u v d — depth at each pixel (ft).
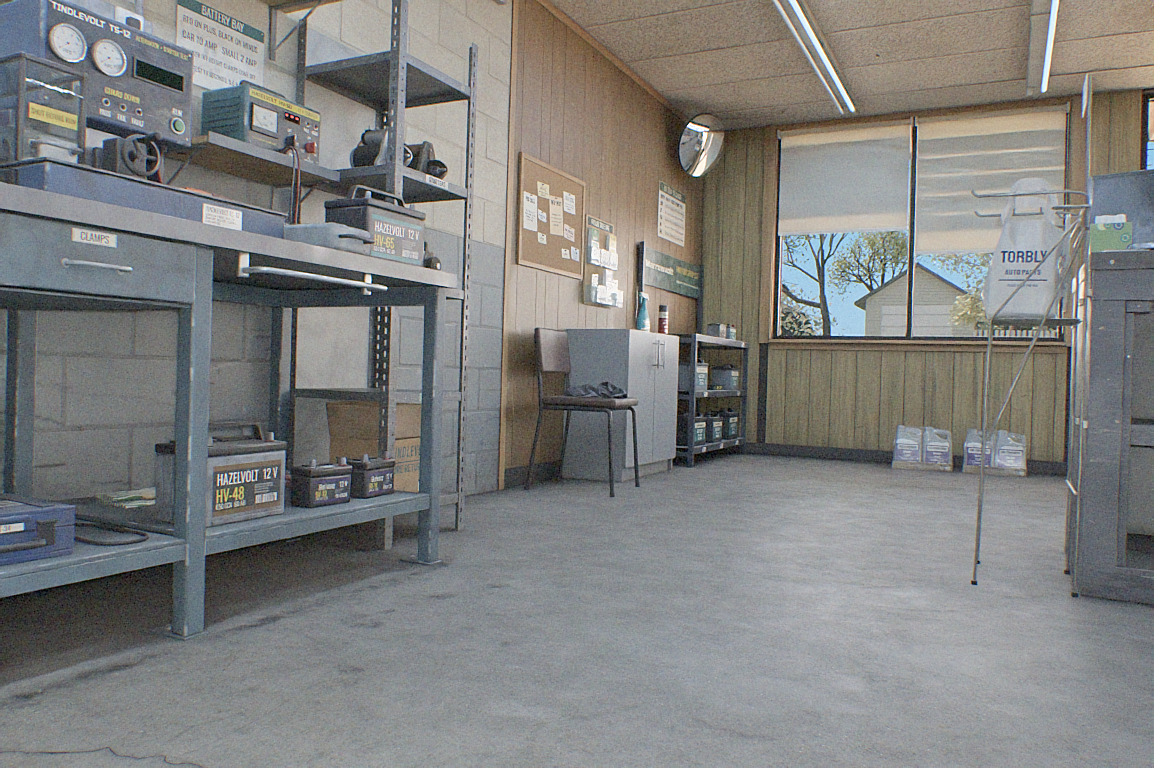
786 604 7.421
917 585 8.246
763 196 22.175
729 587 7.971
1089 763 4.401
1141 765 4.387
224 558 8.503
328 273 7.692
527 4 14.436
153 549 5.732
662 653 6.014
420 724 4.680
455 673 5.490
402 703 4.966
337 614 6.713
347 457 9.634
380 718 4.742
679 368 18.948
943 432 19.233
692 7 15.216
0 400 7.011
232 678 5.265
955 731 4.782
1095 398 7.959
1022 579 8.614
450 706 4.946
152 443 8.307
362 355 10.937
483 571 8.317
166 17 8.286
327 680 5.290
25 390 6.970
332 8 10.322
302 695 5.034
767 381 22.140
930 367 20.352
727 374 21.196
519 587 7.742
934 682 5.567
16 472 6.923
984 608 7.454
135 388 8.125
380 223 8.005
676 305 21.366
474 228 13.227
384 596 7.290
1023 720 4.960
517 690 5.230
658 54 17.518
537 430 14.146
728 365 21.243
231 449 6.561
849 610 7.280
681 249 21.573
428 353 8.535
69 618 6.353
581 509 12.302
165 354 8.406
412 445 9.900
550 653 5.943
